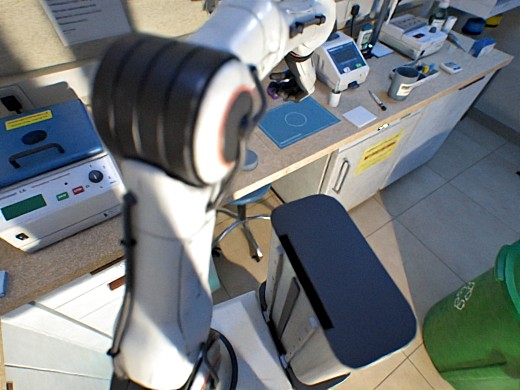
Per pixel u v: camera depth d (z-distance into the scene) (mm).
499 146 2412
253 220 1897
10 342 744
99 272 852
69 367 941
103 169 762
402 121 1369
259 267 1700
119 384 343
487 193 2098
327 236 346
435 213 1975
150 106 176
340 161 1276
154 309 265
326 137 1086
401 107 1217
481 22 1751
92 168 755
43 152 734
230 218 1900
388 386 1360
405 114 1241
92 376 1058
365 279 315
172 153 185
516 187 2142
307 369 413
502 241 1858
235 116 199
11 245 781
